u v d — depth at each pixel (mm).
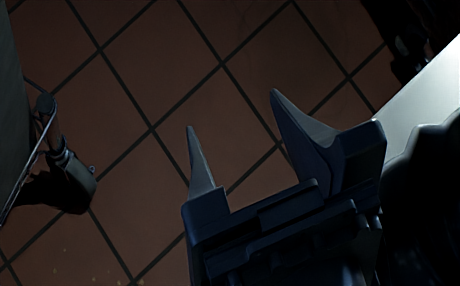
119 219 2014
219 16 2098
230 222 539
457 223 990
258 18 2088
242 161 2016
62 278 1996
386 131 1031
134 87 2079
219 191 545
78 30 2124
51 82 2102
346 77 2036
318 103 2029
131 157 2043
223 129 2037
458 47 1044
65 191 2040
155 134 2050
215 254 544
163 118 2056
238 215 539
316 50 2057
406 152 918
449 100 1031
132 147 2048
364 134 544
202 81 2067
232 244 544
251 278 547
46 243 2018
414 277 986
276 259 541
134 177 2032
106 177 2038
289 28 2075
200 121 2046
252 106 2042
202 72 2072
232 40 2082
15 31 2139
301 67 2052
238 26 2088
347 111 2018
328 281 550
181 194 2013
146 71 2085
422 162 951
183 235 1992
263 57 2066
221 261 542
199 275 568
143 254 1991
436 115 1029
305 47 2061
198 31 2095
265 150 2017
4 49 1663
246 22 2088
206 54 2080
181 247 1986
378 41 2048
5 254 2021
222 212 542
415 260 986
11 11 2152
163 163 2033
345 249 552
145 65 2089
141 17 2116
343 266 556
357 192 543
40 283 1999
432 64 1043
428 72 1041
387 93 2019
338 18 2069
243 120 2037
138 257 1990
